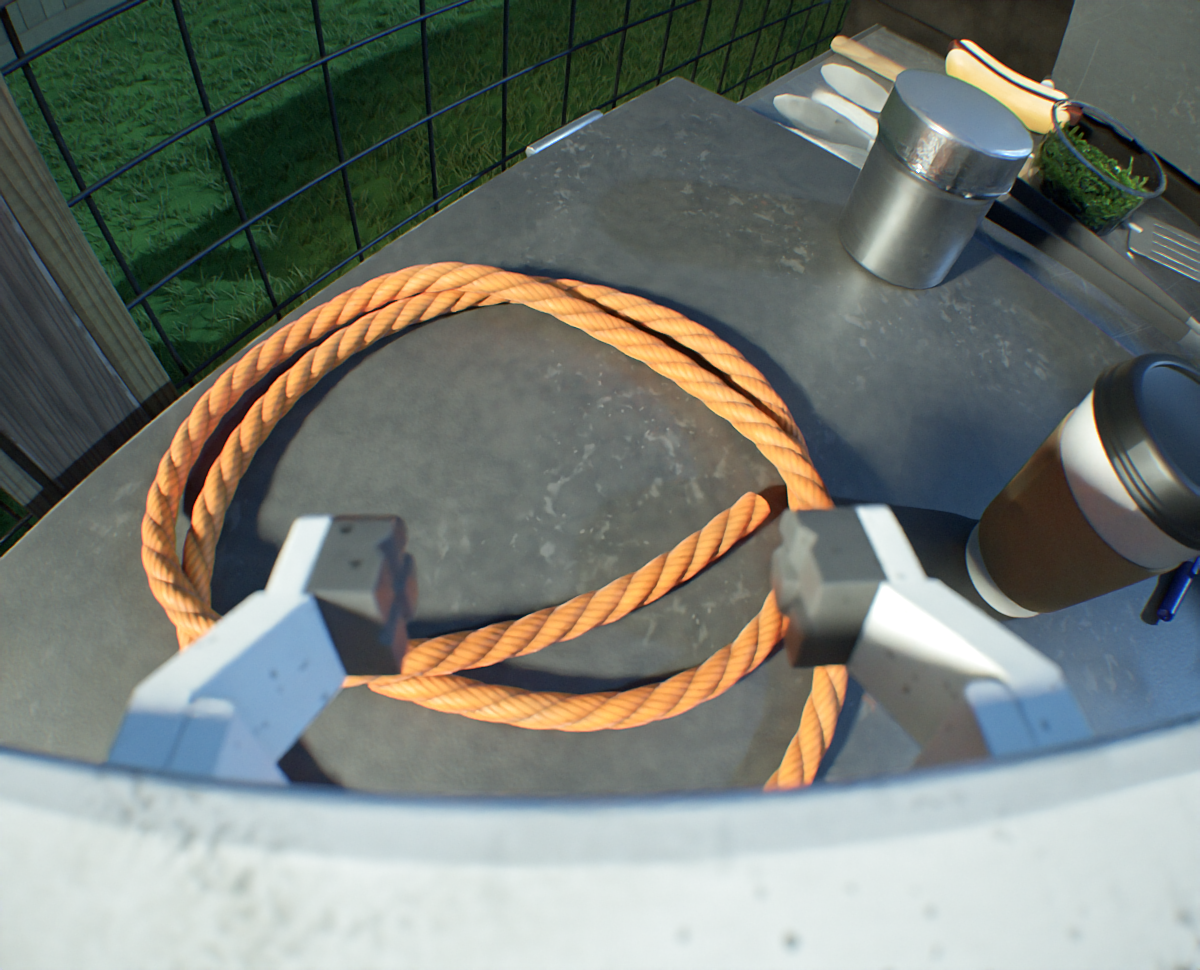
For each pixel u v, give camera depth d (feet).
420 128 8.155
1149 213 1.664
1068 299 1.357
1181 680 0.736
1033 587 0.672
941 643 0.242
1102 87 1.673
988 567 0.732
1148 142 1.679
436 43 9.468
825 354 0.946
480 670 0.692
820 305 0.995
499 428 0.837
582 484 0.808
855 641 0.289
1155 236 1.544
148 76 8.977
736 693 0.701
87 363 1.274
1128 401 0.505
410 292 0.869
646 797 0.172
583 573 0.754
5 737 0.588
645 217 1.056
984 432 0.907
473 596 0.731
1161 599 0.797
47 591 0.676
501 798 0.173
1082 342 1.039
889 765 0.671
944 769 0.172
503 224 1.020
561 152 1.128
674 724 0.681
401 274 0.859
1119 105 1.671
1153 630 0.772
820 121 1.497
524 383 0.873
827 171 1.184
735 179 1.135
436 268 0.858
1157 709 0.714
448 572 0.741
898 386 0.931
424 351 0.886
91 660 0.646
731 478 0.830
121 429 1.466
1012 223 1.395
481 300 0.908
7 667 0.625
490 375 0.875
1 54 9.117
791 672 0.717
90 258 1.178
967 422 0.913
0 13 0.763
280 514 0.756
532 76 9.031
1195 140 1.550
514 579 0.744
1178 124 1.560
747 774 0.660
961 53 1.680
